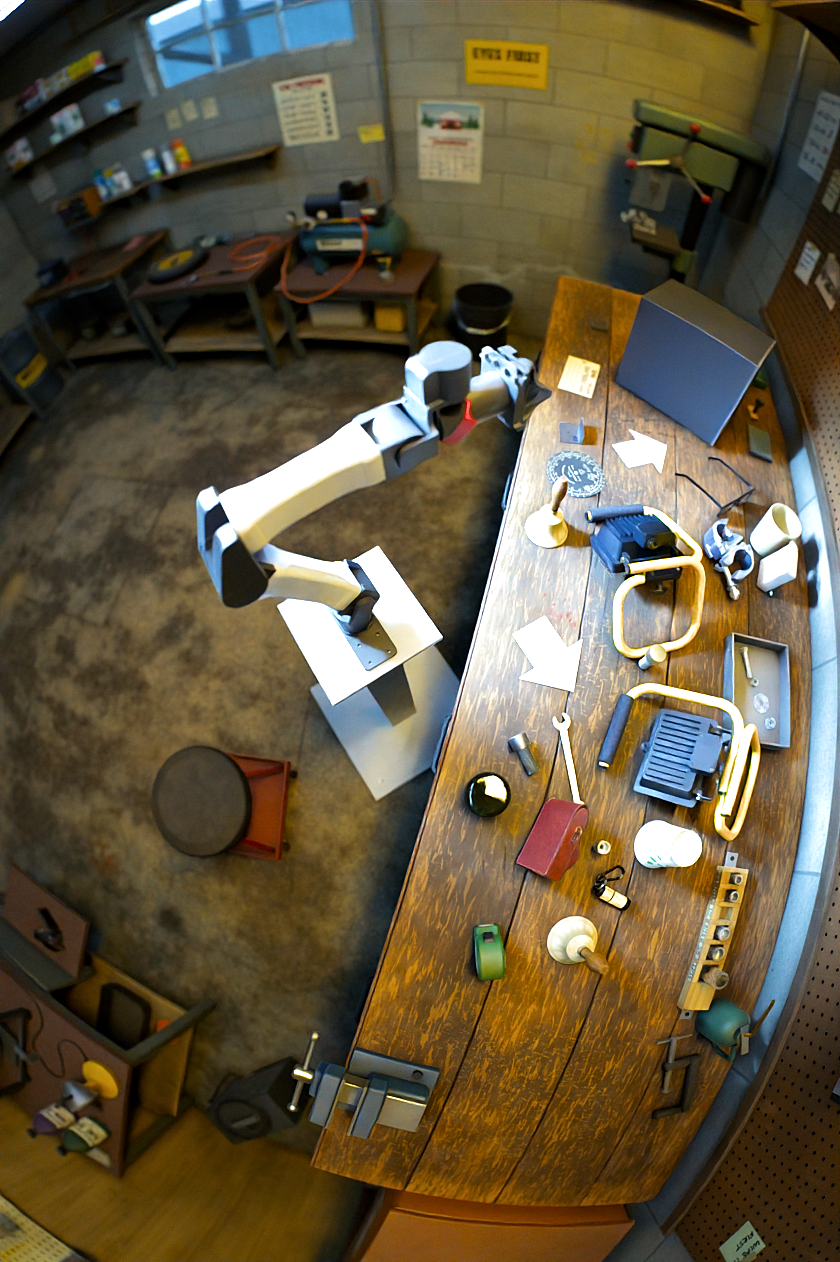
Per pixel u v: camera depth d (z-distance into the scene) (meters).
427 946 0.637
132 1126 0.835
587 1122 0.491
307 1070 0.524
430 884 0.672
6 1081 0.632
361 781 1.599
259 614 1.835
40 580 1.981
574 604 0.819
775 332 0.950
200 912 1.441
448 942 0.638
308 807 1.573
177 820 1.159
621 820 0.689
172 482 2.118
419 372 0.453
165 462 2.174
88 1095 0.587
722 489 0.898
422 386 0.460
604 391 1.007
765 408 0.997
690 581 0.824
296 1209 0.714
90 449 2.288
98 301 2.523
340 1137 0.502
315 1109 0.457
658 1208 0.347
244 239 1.984
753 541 0.838
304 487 0.487
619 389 1.011
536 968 0.614
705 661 0.769
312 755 1.636
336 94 1.130
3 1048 0.659
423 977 0.619
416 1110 0.474
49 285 1.914
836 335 0.651
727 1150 0.335
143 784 1.613
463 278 2.109
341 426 2.164
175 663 1.781
